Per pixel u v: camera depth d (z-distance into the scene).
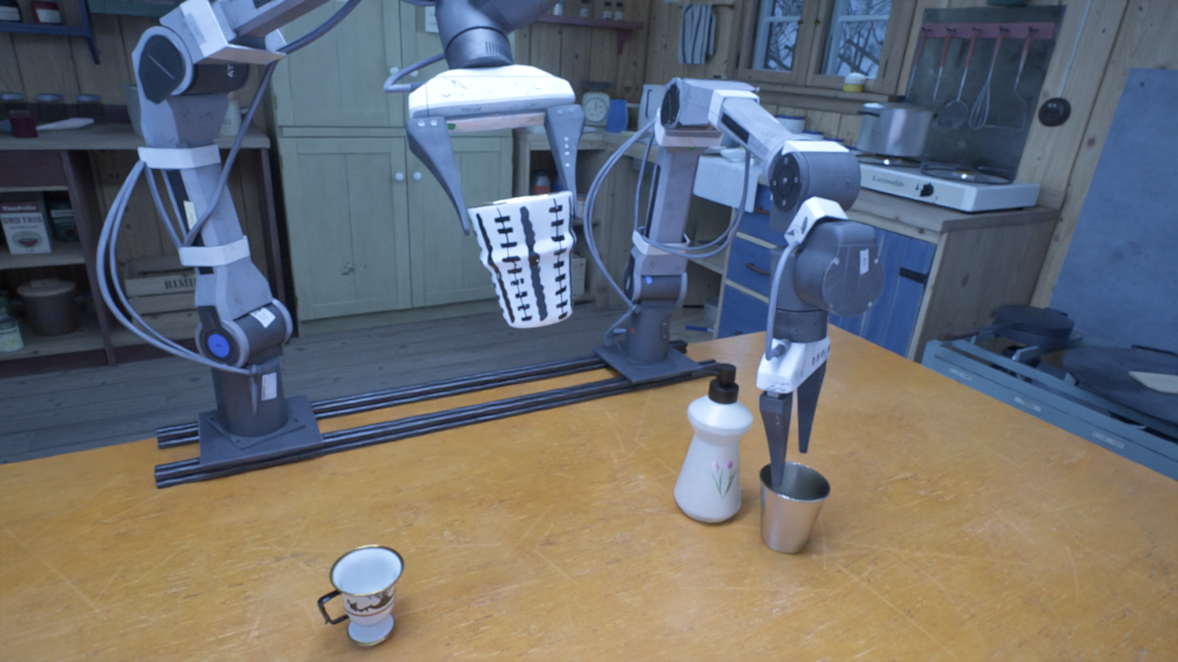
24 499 0.717
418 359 2.891
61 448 2.144
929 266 1.900
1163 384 1.558
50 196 2.804
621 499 0.776
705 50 3.366
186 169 0.691
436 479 0.791
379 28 2.708
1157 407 1.463
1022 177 2.156
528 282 0.498
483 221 0.489
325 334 3.077
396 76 0.587
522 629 0.594
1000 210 1.996
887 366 1.167
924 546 0.730
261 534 0.688
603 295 3.585
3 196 2.463
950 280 1.929
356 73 2.729
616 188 3.383
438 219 3.109
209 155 0.710
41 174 2.343
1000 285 2.061
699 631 0.604
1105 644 0.618
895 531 0.751
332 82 2.700
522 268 0.494
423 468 0.810
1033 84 2.088
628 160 3.356
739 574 0.673
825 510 0.779
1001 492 0.833
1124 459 0.924
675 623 0.611
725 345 1.212
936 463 0.886
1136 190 1.873
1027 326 1.775
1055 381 1.664
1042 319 1.790
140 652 0.551
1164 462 1.400
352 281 3.028
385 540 0.690
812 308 0.621
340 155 2.813
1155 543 0.758
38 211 2.472
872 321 2.092
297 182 2.767
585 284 3.700
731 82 0.809
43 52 2.624
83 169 2.623
